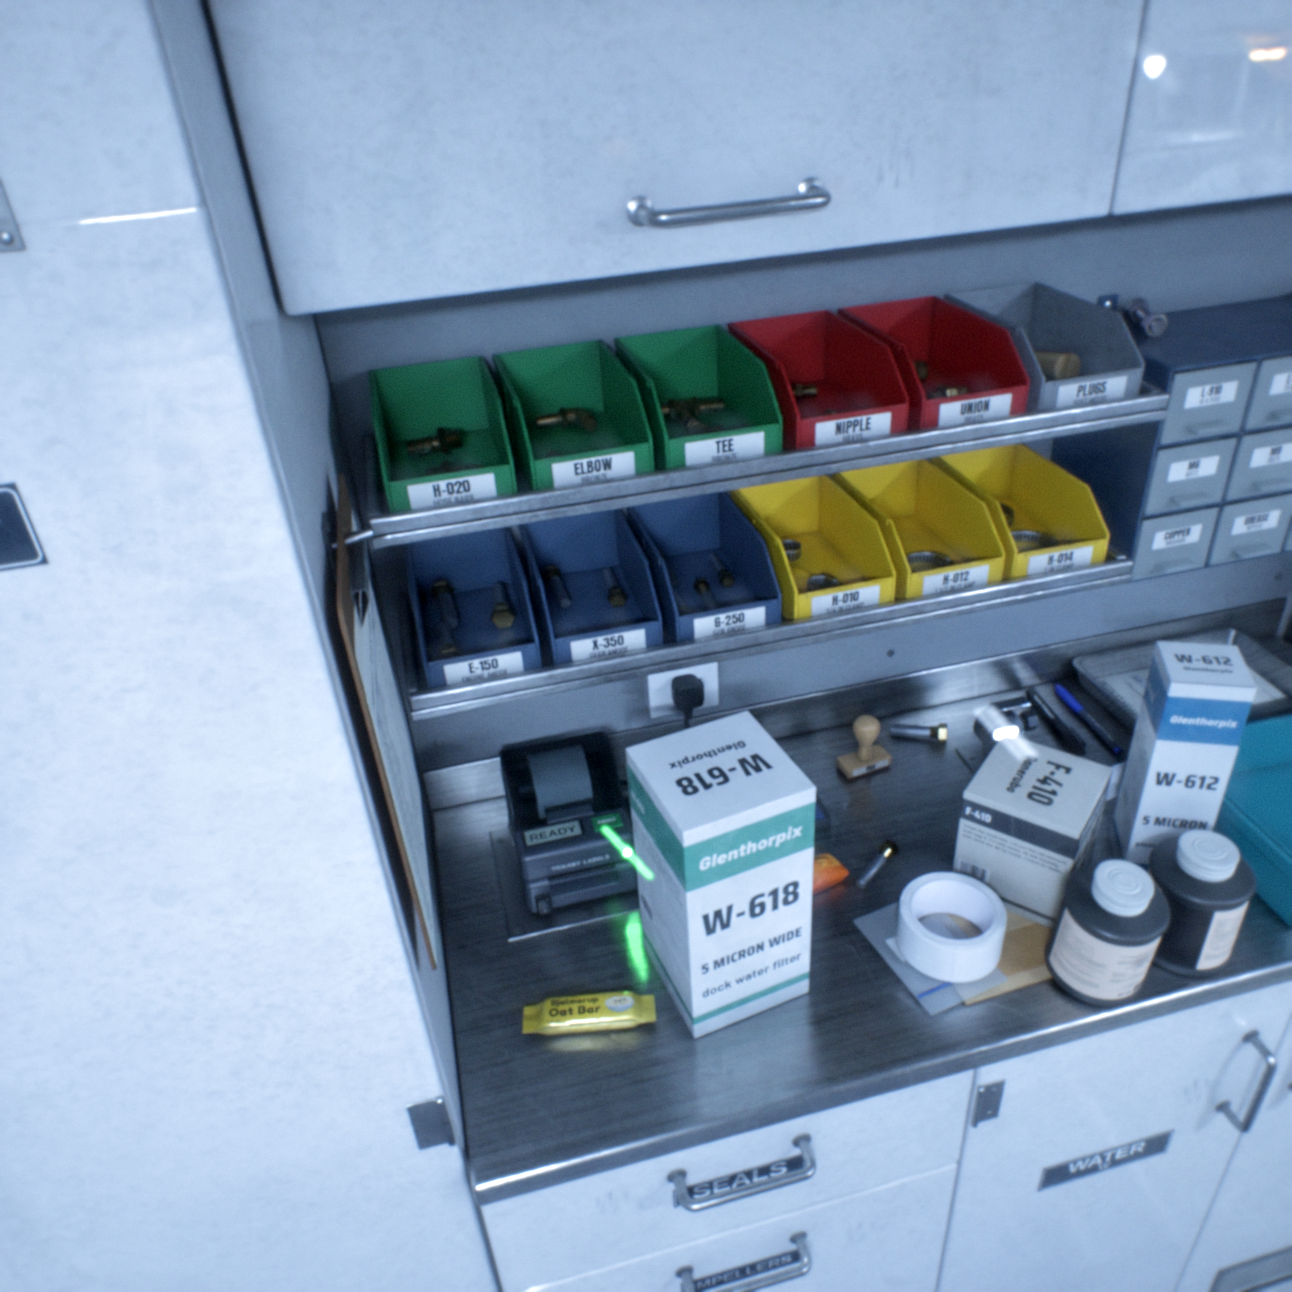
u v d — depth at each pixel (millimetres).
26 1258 789
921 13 661
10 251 450
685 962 916
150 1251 821
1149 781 1011
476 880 1149
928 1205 1077
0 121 427
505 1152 876
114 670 563
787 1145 952
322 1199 841
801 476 901
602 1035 968
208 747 601
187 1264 841
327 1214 853
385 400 978
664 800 853
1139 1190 1182
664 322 1014
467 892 1134
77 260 459
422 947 843
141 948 664
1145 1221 1229
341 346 951
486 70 618
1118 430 1082
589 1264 973
